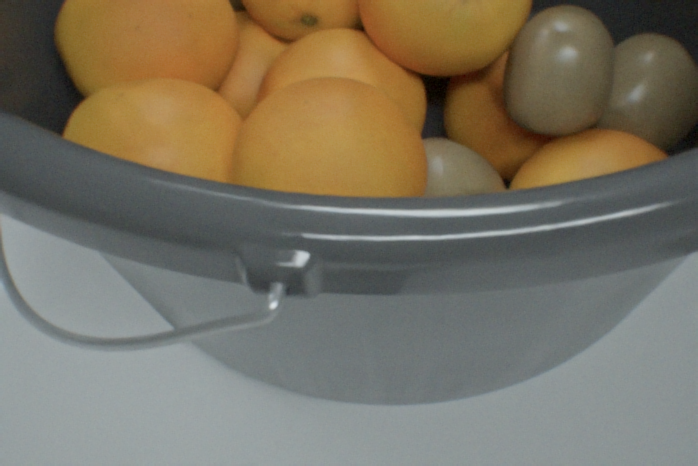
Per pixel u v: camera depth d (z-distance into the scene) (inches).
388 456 17.56
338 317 12.38
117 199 8.87
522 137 18.11
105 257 14.52
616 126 17.12
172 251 8.96
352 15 17.49
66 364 18.57
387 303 11.72
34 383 18.42
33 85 16.81
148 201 8.83
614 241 8.70
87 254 19.65
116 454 17.74
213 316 13.88
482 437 17.67
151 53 16.30
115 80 16.53
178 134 14.87
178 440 17.82
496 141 18.29
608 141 16.17
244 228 8.70
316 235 8.65
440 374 15.09
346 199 8.84
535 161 16.49
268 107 14.31
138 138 14.81
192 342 17.50
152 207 8.82
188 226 8.77
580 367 18.22
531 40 15.85
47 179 9.01
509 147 18.27
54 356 18.66
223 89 18.25
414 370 14.74
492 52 16.15
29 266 19.56
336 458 17.58
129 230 8.92
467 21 15.53
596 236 8.65
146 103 15.04
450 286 8.92
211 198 8.81
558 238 8.62
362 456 17.58
